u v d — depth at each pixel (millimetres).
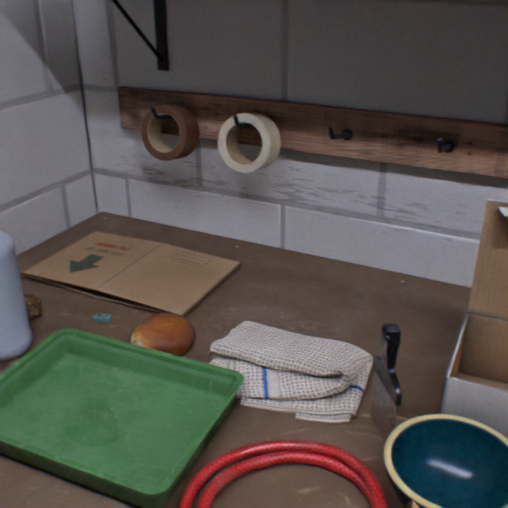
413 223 1129
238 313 1045
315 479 705
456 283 1134
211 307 1064
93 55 1316
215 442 762
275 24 1103
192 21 1176
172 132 1273
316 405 812
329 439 765
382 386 747
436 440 703
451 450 700
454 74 994
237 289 1121
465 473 686
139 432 774
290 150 1188
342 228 1200
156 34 1217
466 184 1054
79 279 1123
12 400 827
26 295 1053
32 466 726
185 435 769
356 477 690
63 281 1118
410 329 993
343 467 704
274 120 1154
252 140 1192
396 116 1044
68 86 1328
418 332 985
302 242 1255
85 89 1365
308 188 1202
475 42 961
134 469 716
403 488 604
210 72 1202
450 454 700
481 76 976
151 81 1274
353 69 1068
